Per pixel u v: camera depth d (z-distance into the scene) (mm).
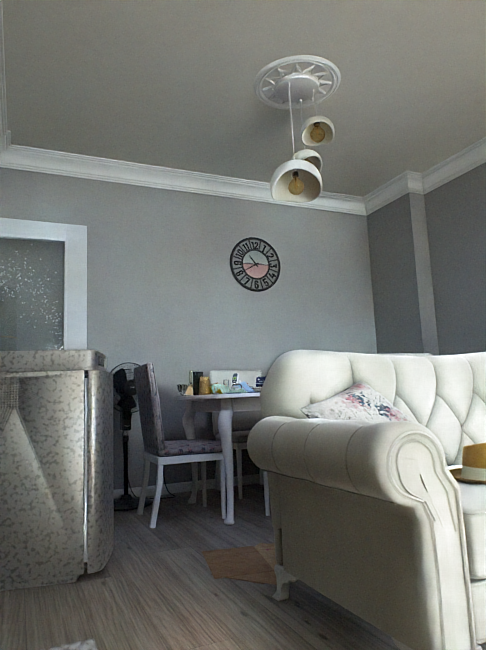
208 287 4462
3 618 1782
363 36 2835
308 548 1665
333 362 2023
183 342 4296
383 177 4707
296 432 1551
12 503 2078
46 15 2587
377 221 5140
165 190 4430
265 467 1770
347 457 1279
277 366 2030
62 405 2176
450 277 4484
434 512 1213
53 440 2148
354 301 5083
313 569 1635
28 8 2537
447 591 1194
